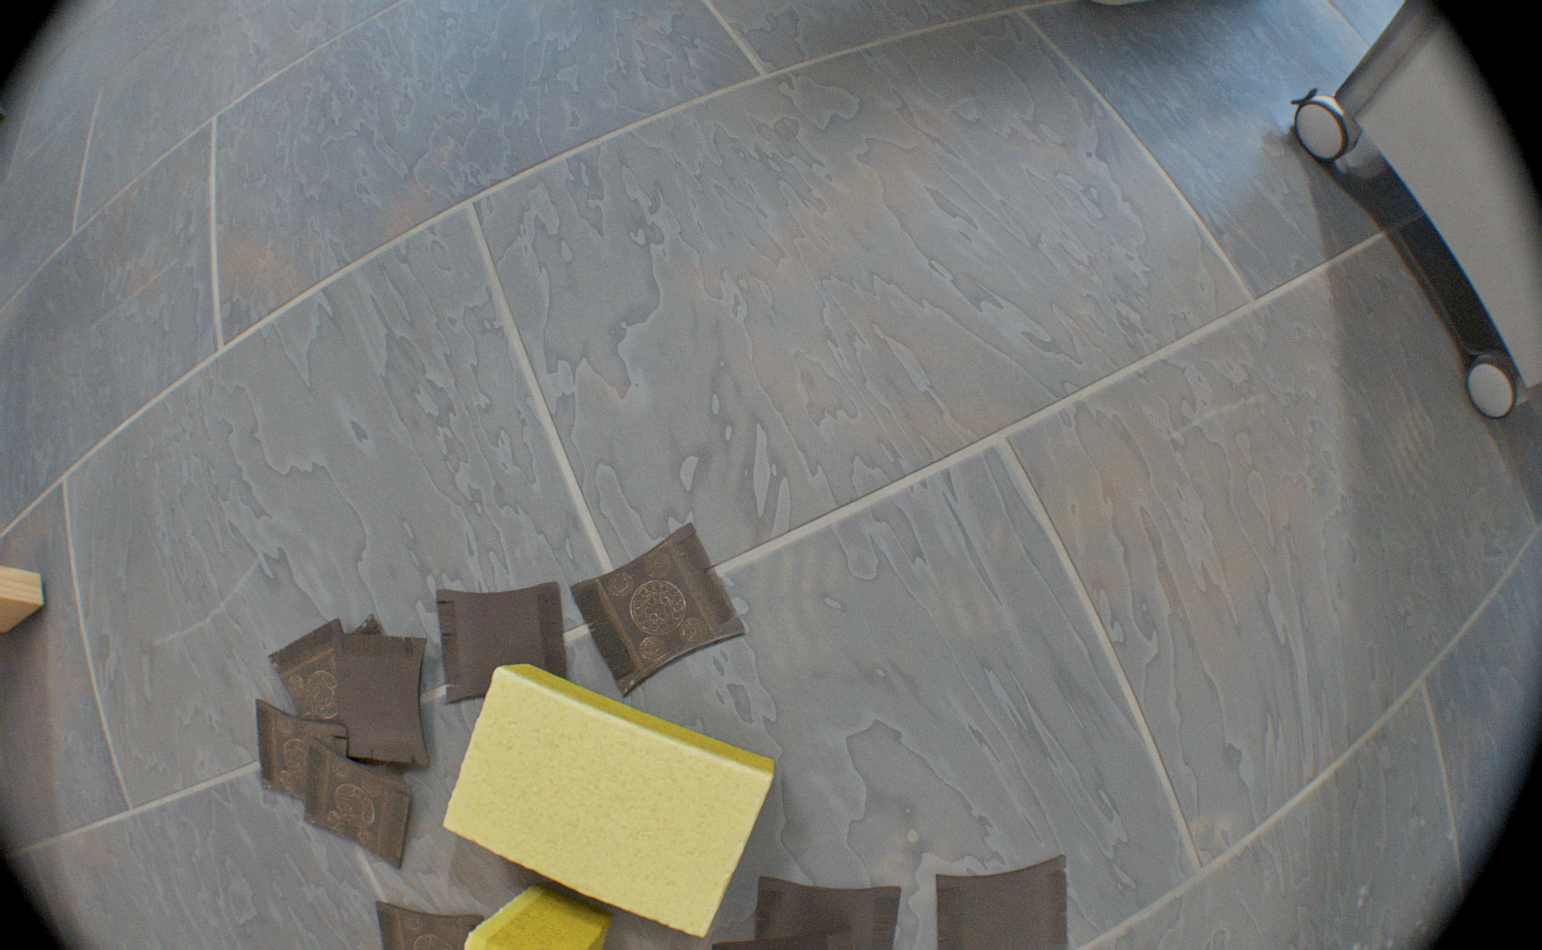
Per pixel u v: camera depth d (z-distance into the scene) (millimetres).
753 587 525
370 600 539
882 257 579
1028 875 455
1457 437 504
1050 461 531
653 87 640
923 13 648
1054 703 489
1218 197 579
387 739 497
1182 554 506
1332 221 568
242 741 516
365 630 524
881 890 462
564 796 431
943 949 447
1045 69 624
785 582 524
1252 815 449
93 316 646
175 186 680
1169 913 437
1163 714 478
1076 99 613
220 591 549
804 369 560
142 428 598
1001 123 608
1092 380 544
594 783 432
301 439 578
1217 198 578
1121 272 565
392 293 605
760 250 587
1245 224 570
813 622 516
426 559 545
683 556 529
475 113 650
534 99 647
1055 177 591
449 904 477
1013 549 518
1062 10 645
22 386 638
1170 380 539
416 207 626
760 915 464
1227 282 558
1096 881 452
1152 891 444
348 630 535
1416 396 518
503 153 633
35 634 553
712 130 621
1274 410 527
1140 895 445
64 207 714
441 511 553
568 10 680
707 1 670
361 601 540
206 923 472
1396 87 421
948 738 490
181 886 481
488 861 485
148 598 553
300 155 662
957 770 483
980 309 564
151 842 493
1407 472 502
